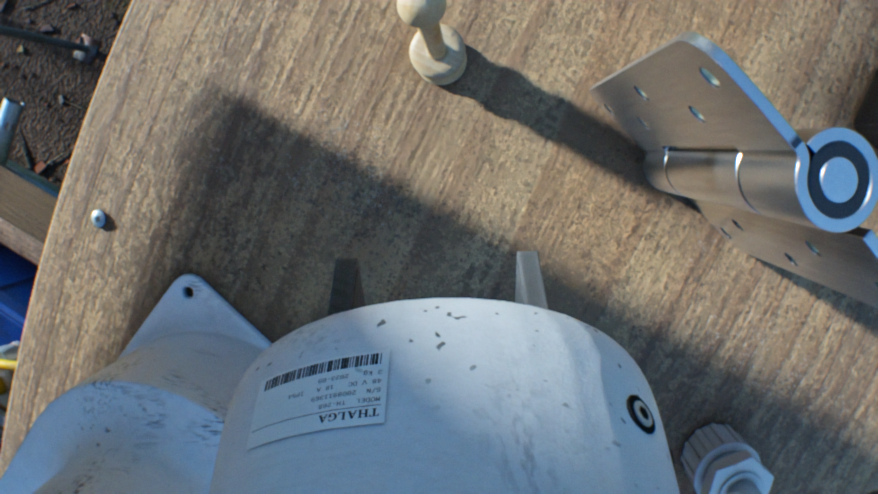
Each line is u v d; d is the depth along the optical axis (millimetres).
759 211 160
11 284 930
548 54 263
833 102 258
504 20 262
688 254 270
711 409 279
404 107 269
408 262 277
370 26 265
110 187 280
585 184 269
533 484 78
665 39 259
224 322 280
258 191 277
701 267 271
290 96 271
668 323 275
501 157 269
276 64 269
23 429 301
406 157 271
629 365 105
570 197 270
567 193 270
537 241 273
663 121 200
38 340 293
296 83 270
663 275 272
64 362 293
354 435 85
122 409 213
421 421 85
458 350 94
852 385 274
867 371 273
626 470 85
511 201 272
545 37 262
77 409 214
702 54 129
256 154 275
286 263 280
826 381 274
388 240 276
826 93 258
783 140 128
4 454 304
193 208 279
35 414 299
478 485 77
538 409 88
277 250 279
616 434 89
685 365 277
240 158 275
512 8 261
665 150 232
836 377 274
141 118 275
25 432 301
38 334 292
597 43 261
